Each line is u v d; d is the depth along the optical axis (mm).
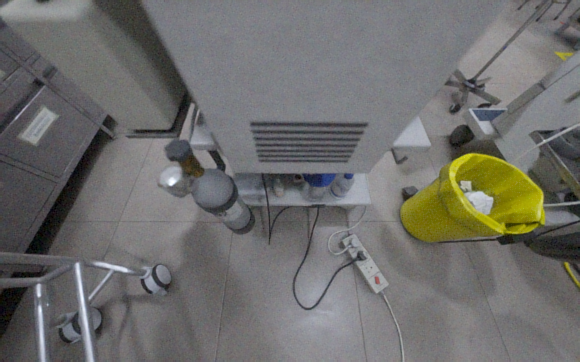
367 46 153
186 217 927
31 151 757
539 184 777
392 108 212
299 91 192
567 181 595
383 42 150
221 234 892
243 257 847
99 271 812
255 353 695
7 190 691
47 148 809
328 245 869
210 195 411
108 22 258
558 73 711
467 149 1148
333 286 799
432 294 789
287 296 780
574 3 2263
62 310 746
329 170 343
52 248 852
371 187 1017
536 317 754
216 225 911
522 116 832
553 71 725
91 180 1012
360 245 834
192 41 149
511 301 780
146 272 704
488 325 741
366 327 735
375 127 240
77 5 225
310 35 146
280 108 212
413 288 799
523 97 826
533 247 471
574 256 360
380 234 902
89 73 286
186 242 873
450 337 723
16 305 750
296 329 730
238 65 167
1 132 678
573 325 742
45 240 867
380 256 856
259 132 248
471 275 824
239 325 733
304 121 231
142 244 866
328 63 166
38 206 780
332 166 330
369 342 714
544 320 749
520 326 740
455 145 1160
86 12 230
